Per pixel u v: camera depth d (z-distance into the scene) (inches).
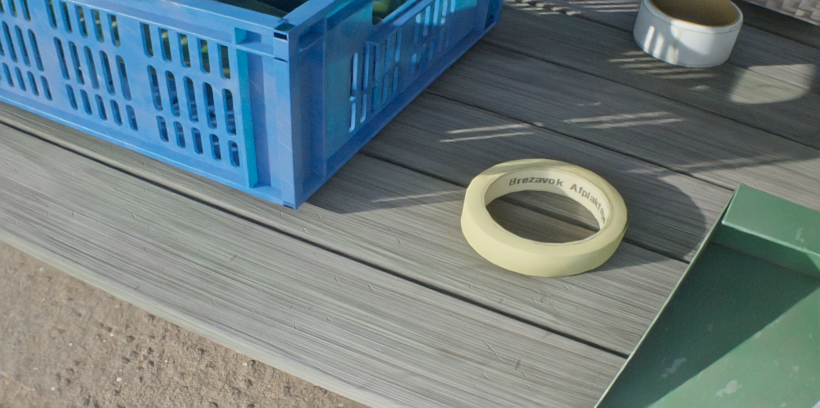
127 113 22.60
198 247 21.25
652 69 28.19
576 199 23.13
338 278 20.79
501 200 23.09
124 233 21.44
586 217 22.78
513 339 19.71
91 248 20.98
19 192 22.30
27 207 21.90
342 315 19.96
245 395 28.68
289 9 26.63
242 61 18.68
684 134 25.69
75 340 29.80
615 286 21.03
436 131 25.05
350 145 23.44
